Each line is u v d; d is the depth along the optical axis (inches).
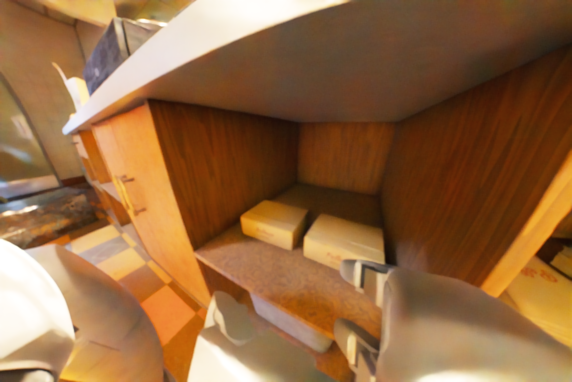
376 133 27.57
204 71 6.34
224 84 8.23
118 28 8.34
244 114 19.00
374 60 5.20
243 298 25.31
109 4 56.09
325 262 14.45
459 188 6.59
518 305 8.10
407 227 12.34
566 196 2.76
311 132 33.43
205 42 4.33
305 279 13.12
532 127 3.43
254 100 12.47
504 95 4.46
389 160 26.88
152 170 14.13
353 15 3.12
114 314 6.61
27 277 2.87
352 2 2.57
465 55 4.05
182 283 25.72
